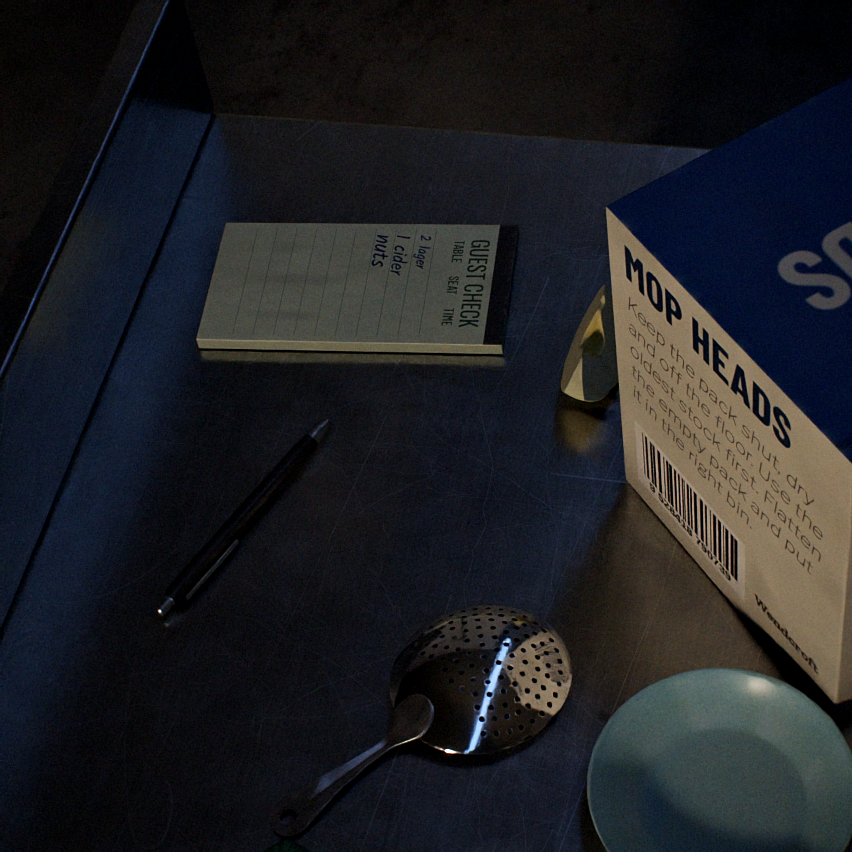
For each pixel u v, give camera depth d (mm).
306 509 1010
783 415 776
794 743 887
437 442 1026
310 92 2533
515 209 1120
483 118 2464
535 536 982
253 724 937
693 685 901
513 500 997
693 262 812
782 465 802
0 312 984
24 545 1002
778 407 777
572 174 1131
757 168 840
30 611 994
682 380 856
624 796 882
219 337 1078
